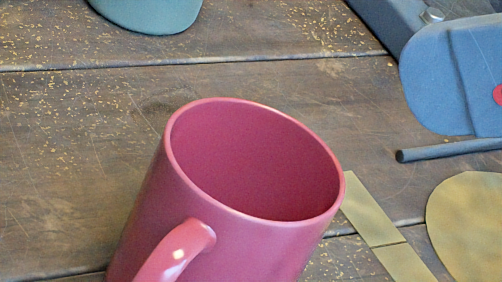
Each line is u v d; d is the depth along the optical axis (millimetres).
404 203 698
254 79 743
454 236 688
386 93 782
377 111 762
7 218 582
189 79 719
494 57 382
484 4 847
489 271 675
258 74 748
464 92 393
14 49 683
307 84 758
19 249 569
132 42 728
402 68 401
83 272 575
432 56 394
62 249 579
